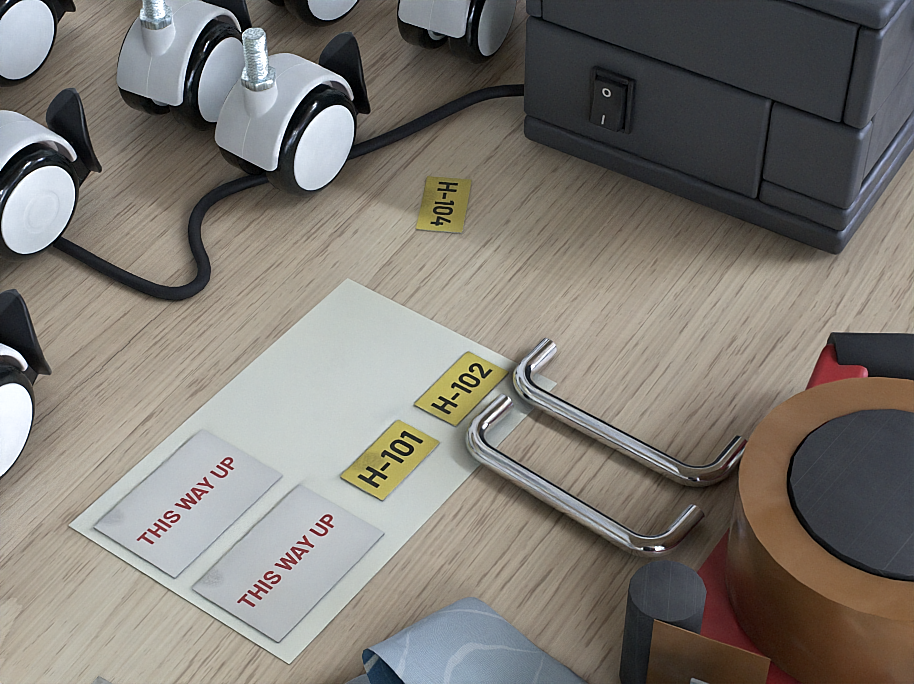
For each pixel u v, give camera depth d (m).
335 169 0.793
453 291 0.752
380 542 0.656
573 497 0.661
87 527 0.661
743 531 0.602
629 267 0.762
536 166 0.811
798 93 0.717
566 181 0.803
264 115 0.760
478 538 0.658
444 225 0.781
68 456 0.687
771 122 0.734
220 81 0.810
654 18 0.733
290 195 0.782
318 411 0.703
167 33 0.787
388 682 0.604
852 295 0.750
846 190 0.734
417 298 0.749
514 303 0.747
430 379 0.715
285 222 0.784
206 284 0.752
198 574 0.646
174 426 0.698
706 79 0.740
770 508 0.599
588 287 0.754
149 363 0.722
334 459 0.685
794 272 0.760
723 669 0.569
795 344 0.729
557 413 0.695
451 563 0.650
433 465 0.683
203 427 0.697
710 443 0.691
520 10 0.898
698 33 0.726
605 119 0.772
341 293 0.751
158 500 0.669
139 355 0.726
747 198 0.768
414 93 0.850
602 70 0.763
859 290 0.752
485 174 0.807
